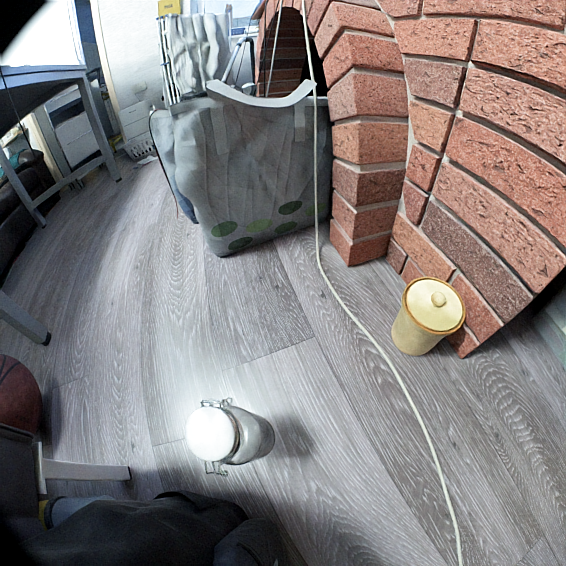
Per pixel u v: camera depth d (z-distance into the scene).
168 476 0.232
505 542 0.179
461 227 0.314
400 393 0.371
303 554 0.191
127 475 0.199
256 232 0.523
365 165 0.347
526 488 0.242
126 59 0.641
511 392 0.368
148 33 0.578
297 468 0.284
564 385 0.368
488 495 0.248
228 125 0.299
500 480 0.262
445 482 0.272
